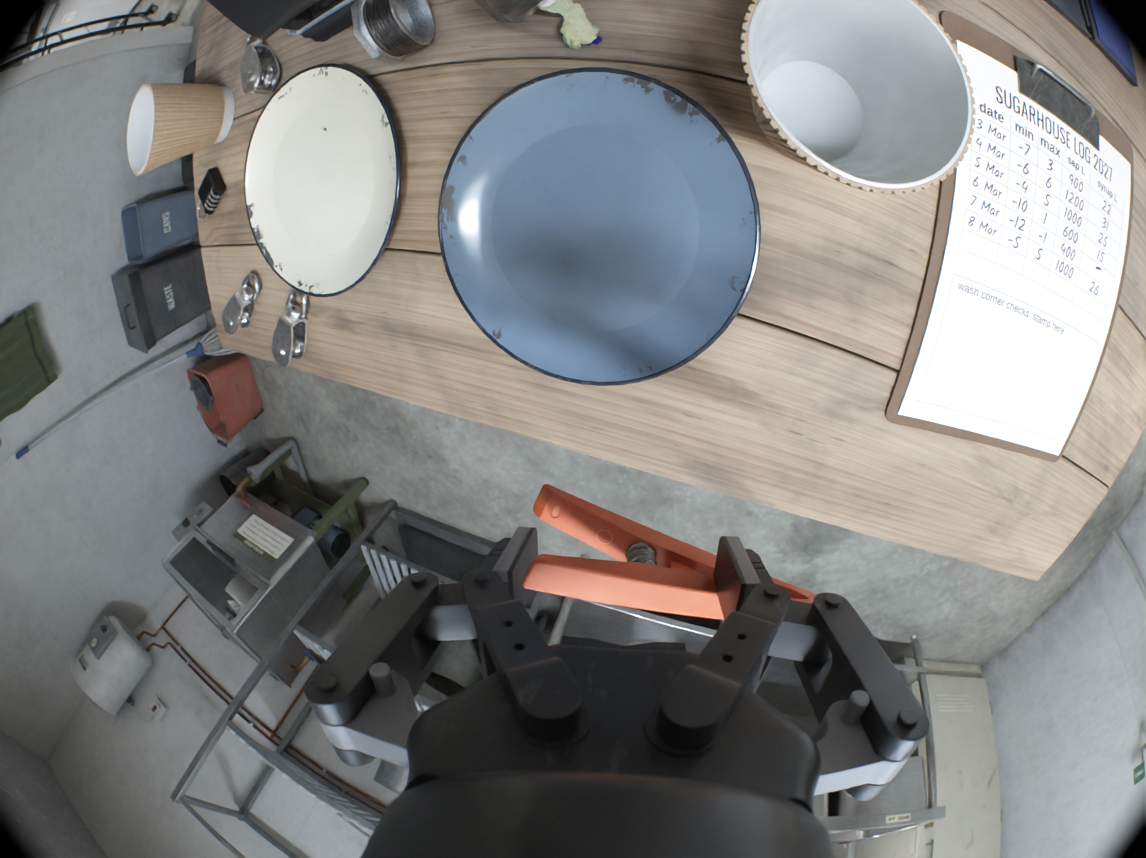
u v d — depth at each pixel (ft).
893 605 4.323
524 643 0.284
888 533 1.042
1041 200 0.401
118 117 1.993
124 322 3.449
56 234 1.930
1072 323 0.491
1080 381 0.538
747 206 0.692
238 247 1.169
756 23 0.306
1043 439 0.672
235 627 3.654
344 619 5.986
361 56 0.697
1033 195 0.409
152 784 2.483
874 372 0.823
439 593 0.388
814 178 0.647
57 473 2.835
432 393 1.270
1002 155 0.405
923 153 0.361
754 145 0.652
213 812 2.718
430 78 0.720
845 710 0.220
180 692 3.953
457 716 0.231
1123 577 1.867
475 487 5.284
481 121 0.725
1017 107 0.311
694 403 1.027
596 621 5.010
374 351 1.247
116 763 2.321
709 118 0.608
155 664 4.085
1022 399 0.661
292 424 5.946
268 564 4.460
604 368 1.002
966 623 4.084
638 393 1.061
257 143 0.857
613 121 0.693
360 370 1.313
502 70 0.684
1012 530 0.859
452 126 0.788
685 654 0.294
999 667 4.015
